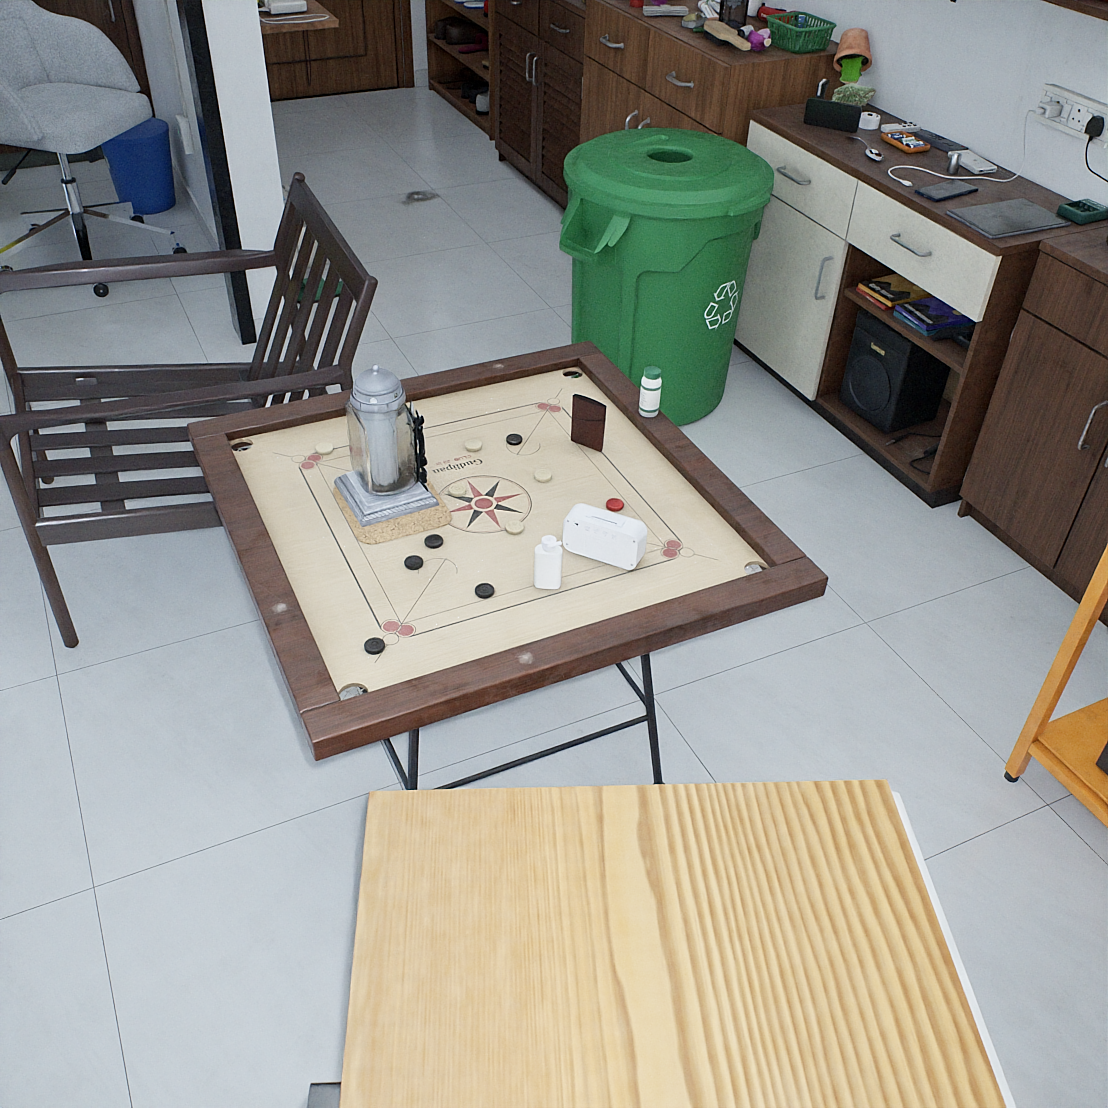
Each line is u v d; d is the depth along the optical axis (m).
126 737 2.304
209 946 1.941
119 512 2.359
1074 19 2.623
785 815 1.240
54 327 3.664
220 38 3.043
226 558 2.766
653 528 1.878
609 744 2.330
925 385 3.090
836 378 3.283
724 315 3.110
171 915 1.985
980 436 2.822
